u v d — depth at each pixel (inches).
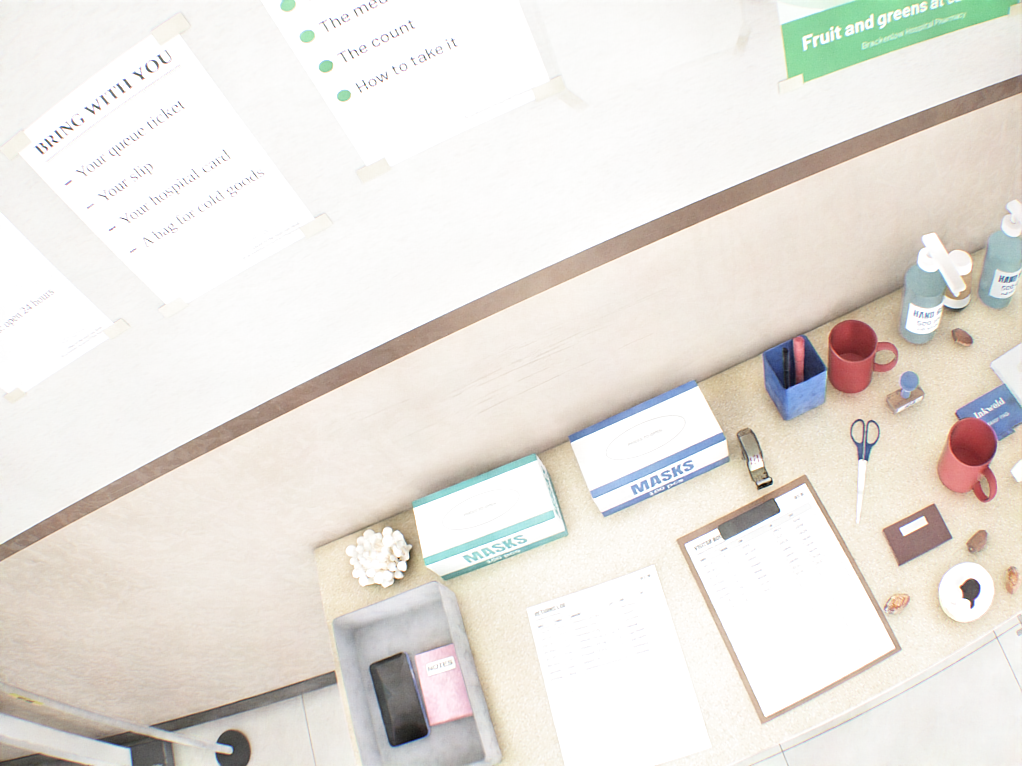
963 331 42.70
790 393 42.08
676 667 39.30
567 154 31.40
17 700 62.32
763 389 46.59
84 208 25.68
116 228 27.01
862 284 45.45
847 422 43.40
